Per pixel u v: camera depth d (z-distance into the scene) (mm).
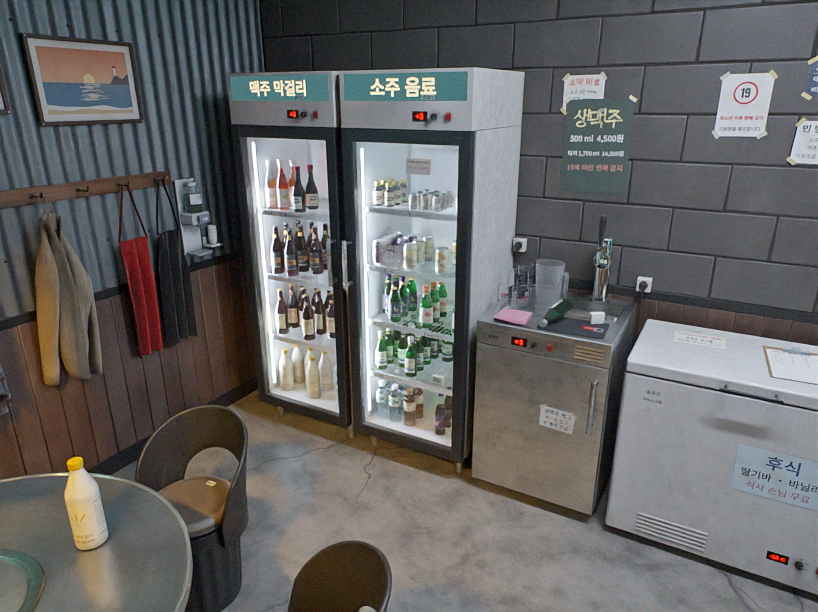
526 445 2699
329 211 2828
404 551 2521
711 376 2210
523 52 2764
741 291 2612
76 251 2684
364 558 1625
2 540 1612
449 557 2488
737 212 2533
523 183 2950
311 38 3305
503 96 2600
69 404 2774
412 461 3140
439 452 2937
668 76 2506
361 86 2547
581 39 2627
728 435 2241
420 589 2328
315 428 3456
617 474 2516
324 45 3274
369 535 2613
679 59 2468
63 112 2527
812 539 2206
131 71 2766
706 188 2560
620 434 2455
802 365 2283
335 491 2904
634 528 2553
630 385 2371
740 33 2343
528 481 2753
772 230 2488
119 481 1853
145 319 2962
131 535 1626
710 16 2374
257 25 3422
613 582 2362
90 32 2596
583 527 2661
